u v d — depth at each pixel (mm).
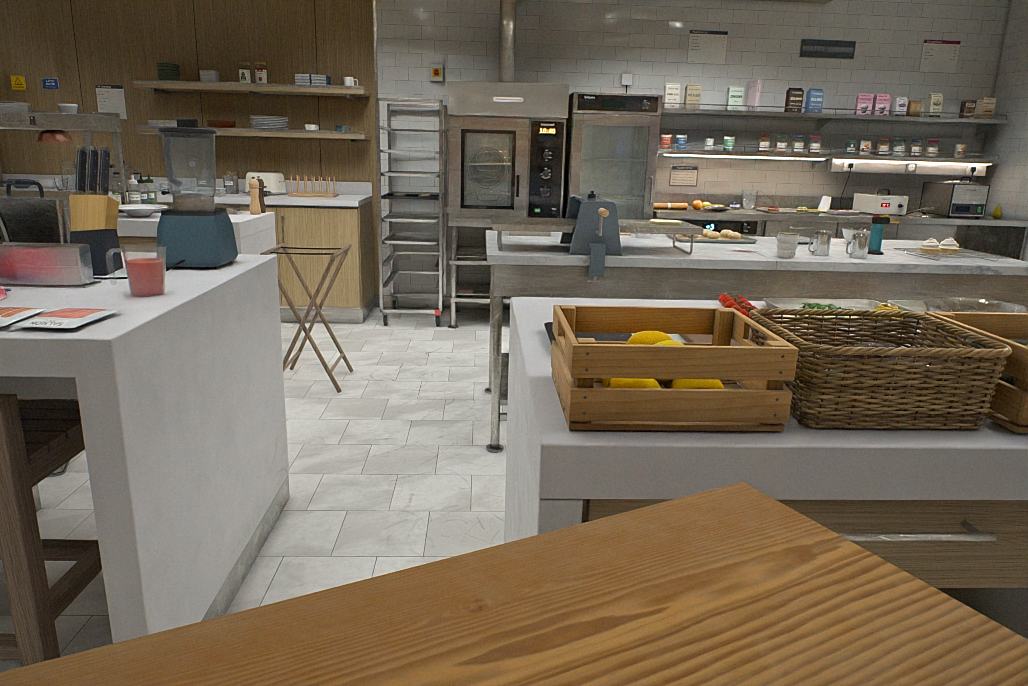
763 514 608
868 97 5404
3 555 1461
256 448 2223
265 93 5352
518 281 2919
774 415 947
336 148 5533
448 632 448
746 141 5655
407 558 2274
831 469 933
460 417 3491
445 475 2863
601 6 5349
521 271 2908
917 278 2989
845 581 514
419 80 5430
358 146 5537
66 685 395
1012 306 1432
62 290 1747
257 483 2239
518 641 442
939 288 3005
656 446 914
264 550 2295
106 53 5284
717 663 427
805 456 926
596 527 580
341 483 2769
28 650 1522
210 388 1831
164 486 1568
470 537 2408
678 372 925
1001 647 447
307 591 2089
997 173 5582
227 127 5238
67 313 1428
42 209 1999
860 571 527
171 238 2052
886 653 439
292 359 3937
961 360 944
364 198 5268
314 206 5027
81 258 1781
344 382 3962
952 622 470
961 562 1014
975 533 959
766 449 921
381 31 5328
